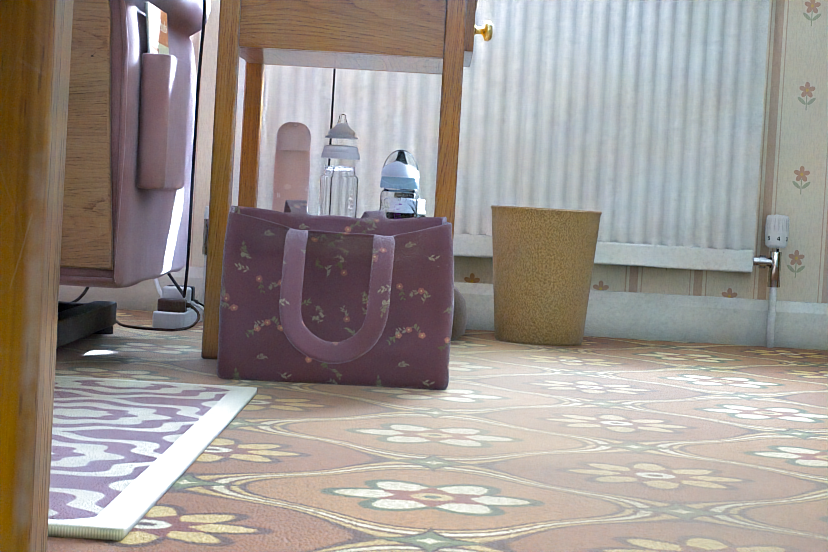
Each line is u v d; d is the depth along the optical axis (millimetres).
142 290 4069
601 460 2144
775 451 2309
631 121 3995
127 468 1833
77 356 2987
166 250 3171
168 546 1505
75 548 1475
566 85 3994
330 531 1611
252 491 1794
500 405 2641
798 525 1776
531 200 4010
